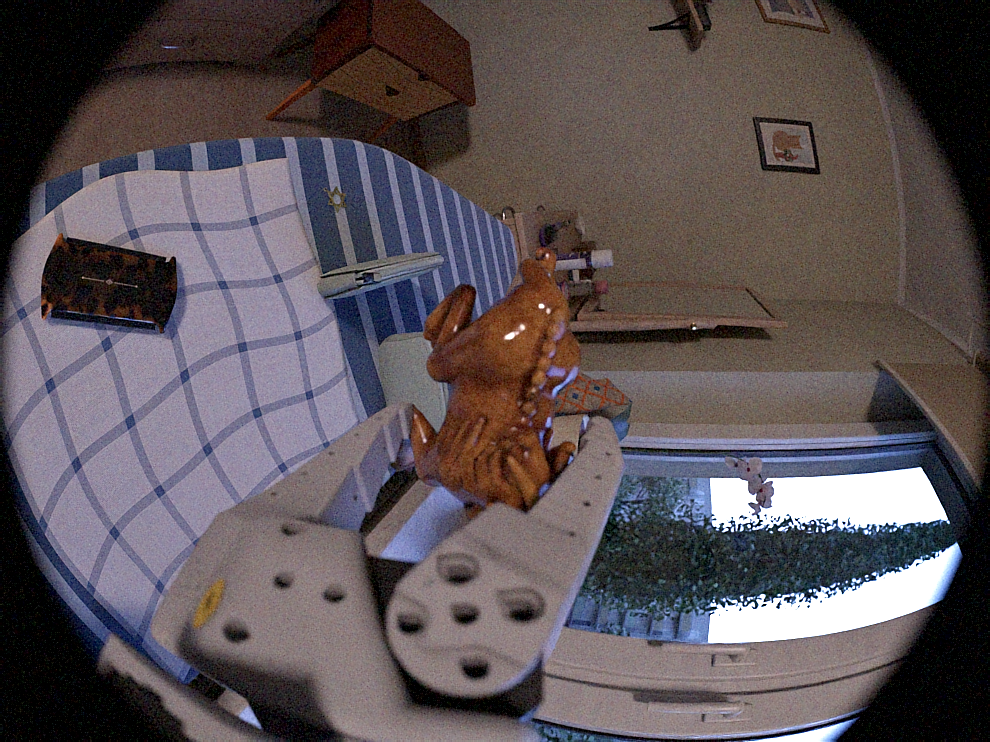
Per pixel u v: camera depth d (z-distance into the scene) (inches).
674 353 38.91
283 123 38.58
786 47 29.02
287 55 35.08
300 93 33.71
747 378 31.68
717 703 9.65
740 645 12.09
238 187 8.02
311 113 42.60
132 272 5.31
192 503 7.00
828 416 28.45
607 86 47.85
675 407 36.47
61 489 3.39
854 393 26.03
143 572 5.08
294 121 40.20
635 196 55.16
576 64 47.73
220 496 7.85
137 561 5.02
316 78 31.11
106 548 4.25
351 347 12.82
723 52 35.84
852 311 39.34
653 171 51.92
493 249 23.25
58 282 3.36
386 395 14.05
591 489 3.01
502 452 3.76
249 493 8.75
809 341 33.94
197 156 6.53
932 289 26.01
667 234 55.66
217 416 8.02
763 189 44.60
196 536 6.91
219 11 15.65
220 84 27.32
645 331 47.22
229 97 29.38
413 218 15.81
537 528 2.09
